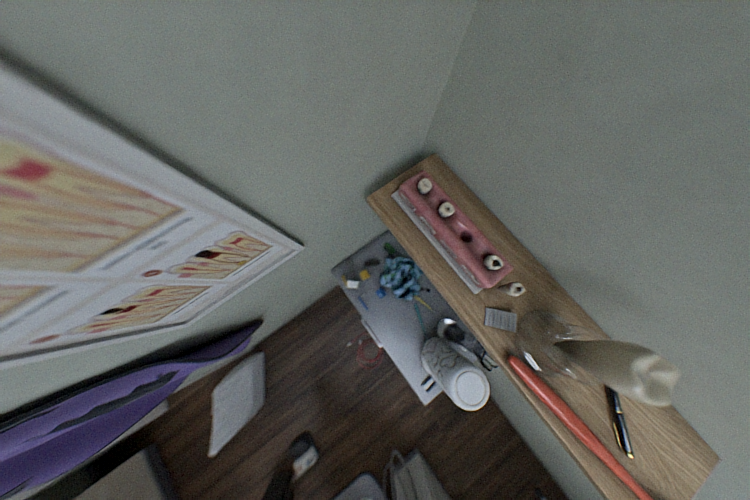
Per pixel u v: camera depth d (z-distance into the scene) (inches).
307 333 63.84
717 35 4.43
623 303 9.95
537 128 8.49
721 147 5.22
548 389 10.43
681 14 4.62
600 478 10.15
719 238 6.17
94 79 3.80
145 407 24.02
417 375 30.97
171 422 58.14
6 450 10.48
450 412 58.99
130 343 13.15
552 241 11.19
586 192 8.42
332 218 16.57
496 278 10.83
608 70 6.01
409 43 7.32
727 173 5.38
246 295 19.29
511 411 47.63
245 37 4.58
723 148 5.21
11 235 4.73
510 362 10.91
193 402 59.32
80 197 4.94
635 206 7.39
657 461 10.32
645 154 6.41
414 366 31.26
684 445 10.48
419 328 32.55
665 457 10.36
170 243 7.89
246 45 4.71
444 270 12.57
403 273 33.78
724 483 11.18
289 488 53.21
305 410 58.97
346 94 7.50
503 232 13.18
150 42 3.84
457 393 21.00
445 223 11.55
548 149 8.63
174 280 10.00
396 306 33.33
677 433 10.61
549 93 7.48
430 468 55.29
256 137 6.75
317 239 18.51
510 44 7.54
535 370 11.29
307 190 11.10
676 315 8.36
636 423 10.71
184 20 3.87
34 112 3.38
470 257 11.09
